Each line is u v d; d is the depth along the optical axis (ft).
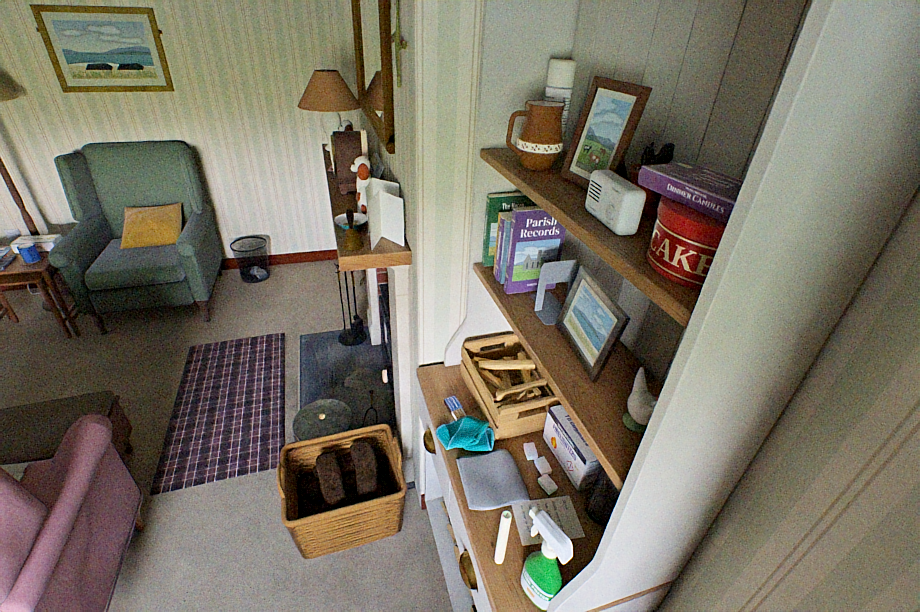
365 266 4.280
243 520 6.013
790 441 2.189
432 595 5.346
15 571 3.415
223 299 10.518
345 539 5.569
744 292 1.551
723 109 2.204
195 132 9.861
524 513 3.418
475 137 3.687
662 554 2.705
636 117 2.458
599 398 2.751
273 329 9.632
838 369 1.930
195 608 5.087
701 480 2.289
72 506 4.111
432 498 6.067
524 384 4.126
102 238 9.368
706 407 1.900
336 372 8.587
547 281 3.411
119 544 4.912
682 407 1.841
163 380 8.168
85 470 4.402
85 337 9.089
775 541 2.335
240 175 10.614
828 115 1.235
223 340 9.233
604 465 2.384
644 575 2.814
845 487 1.956
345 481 5.834
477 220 3.970
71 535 4.121
